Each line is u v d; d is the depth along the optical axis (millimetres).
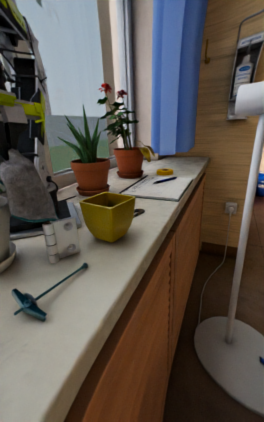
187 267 1099
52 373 227
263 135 704
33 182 381
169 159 1523
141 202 701
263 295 1356
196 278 1517
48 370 230
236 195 1577
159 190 790
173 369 972
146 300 454
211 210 1684
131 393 433
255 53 1289
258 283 1453
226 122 1448
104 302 310
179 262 855
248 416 870
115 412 377
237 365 962
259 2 1249
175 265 738
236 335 1074
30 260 415
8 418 207
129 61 1318
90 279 357
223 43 1328
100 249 442
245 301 1313
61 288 340
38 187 392
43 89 585
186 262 1032
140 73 1365
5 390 223
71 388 231
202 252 1816
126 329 363
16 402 214
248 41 1206
